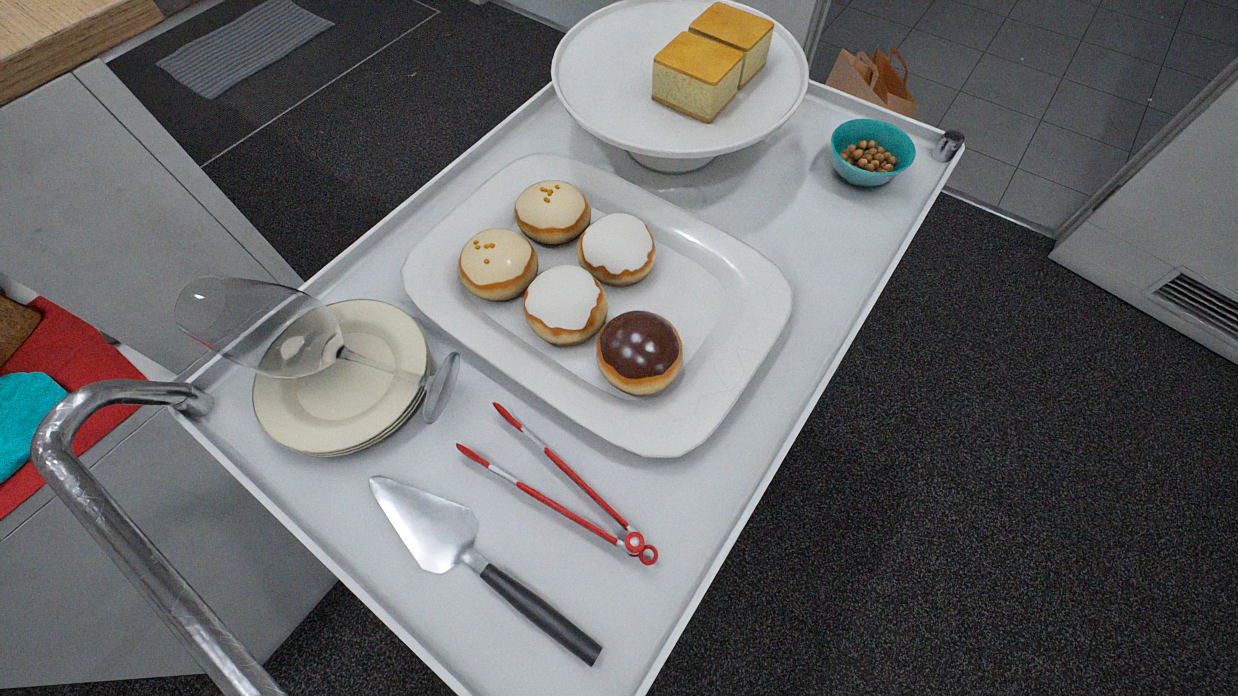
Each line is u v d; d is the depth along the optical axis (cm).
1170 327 151.0
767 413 49.9
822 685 110.6
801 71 58.9
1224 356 144.8
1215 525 124.7
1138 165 138.9
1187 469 131.3
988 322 152.9
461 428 49.7
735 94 56.8
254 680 31.9
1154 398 140.6
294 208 179.4
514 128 69.5
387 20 233.5
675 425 47.1
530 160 63.7
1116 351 147.6
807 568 121.7
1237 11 225.8
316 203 180.3
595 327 51.0
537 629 41.4
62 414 40.5
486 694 39.3
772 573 121.3
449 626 41.6
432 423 50.0
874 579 120.3
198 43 225.7
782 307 52.9
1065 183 178.9
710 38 55.3
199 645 32.6
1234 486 129.1
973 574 120.5
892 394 142.4
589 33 63.5
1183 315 145.6
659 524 45.1
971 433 136.7
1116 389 142.0
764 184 64.3
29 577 63.0
